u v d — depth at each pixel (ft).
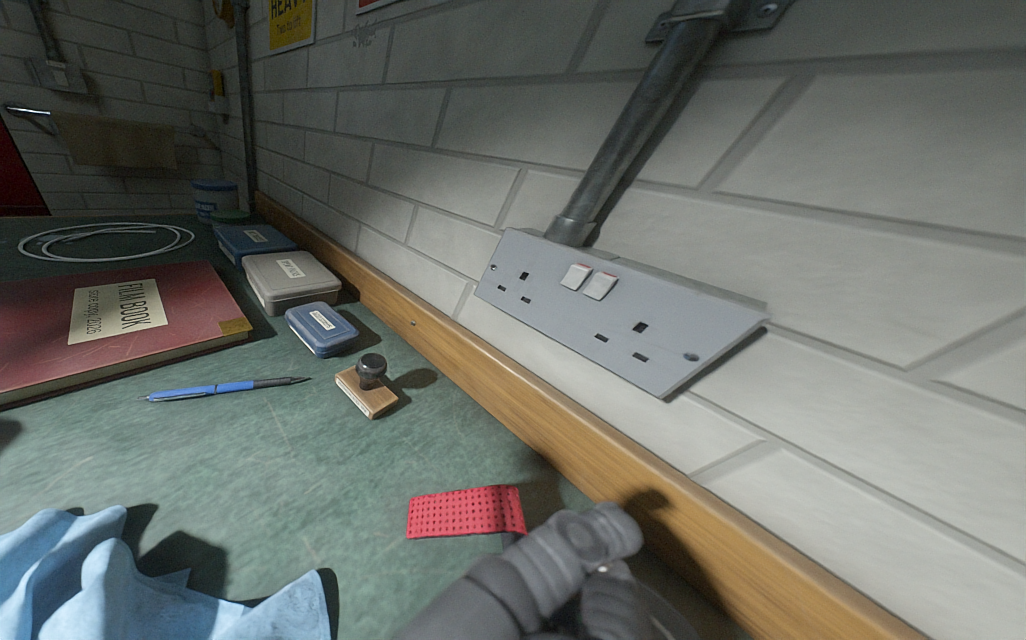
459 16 0.838
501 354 0.963
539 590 0.288
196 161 3.592
